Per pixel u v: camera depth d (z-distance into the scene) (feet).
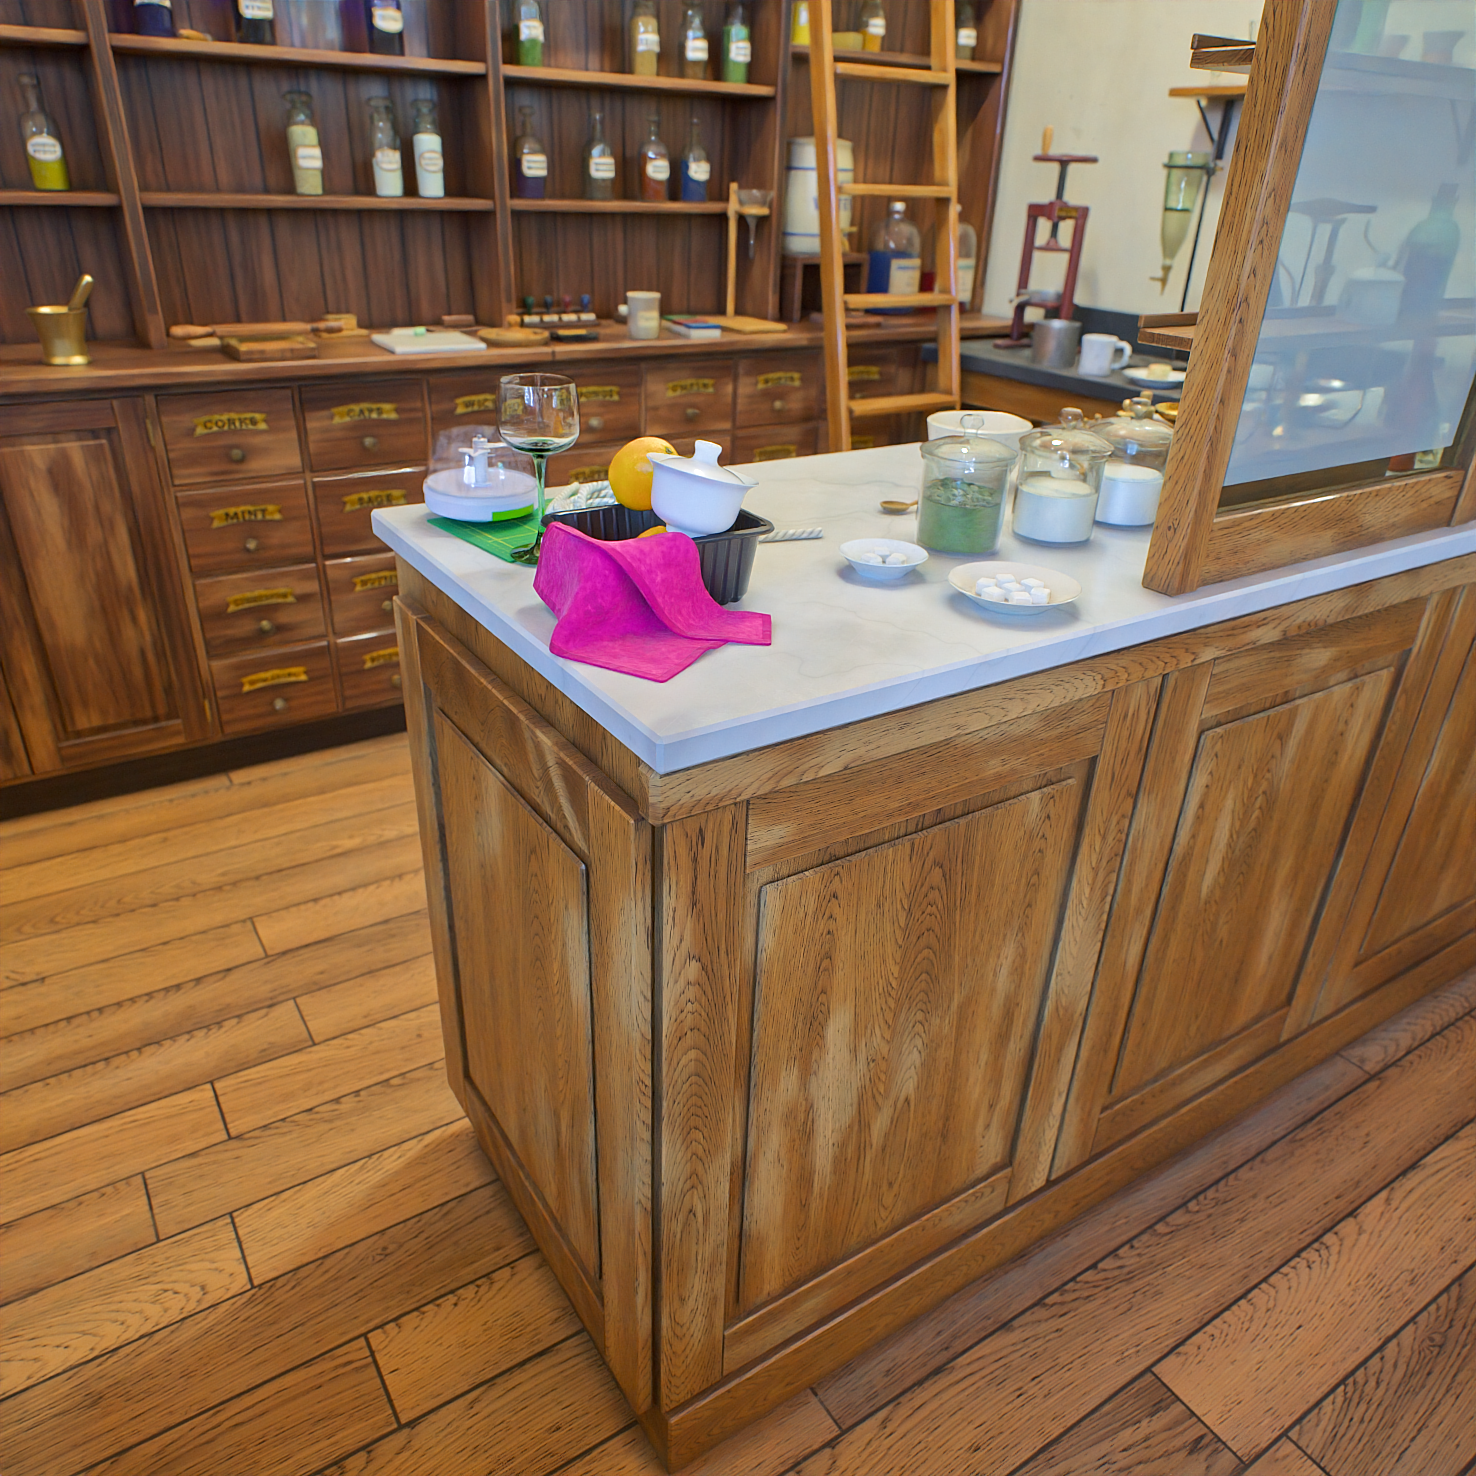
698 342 8.944
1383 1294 4.777
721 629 3.133
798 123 10.186
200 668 7.956
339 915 6.918
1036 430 5.832
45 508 7.043
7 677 7.305
